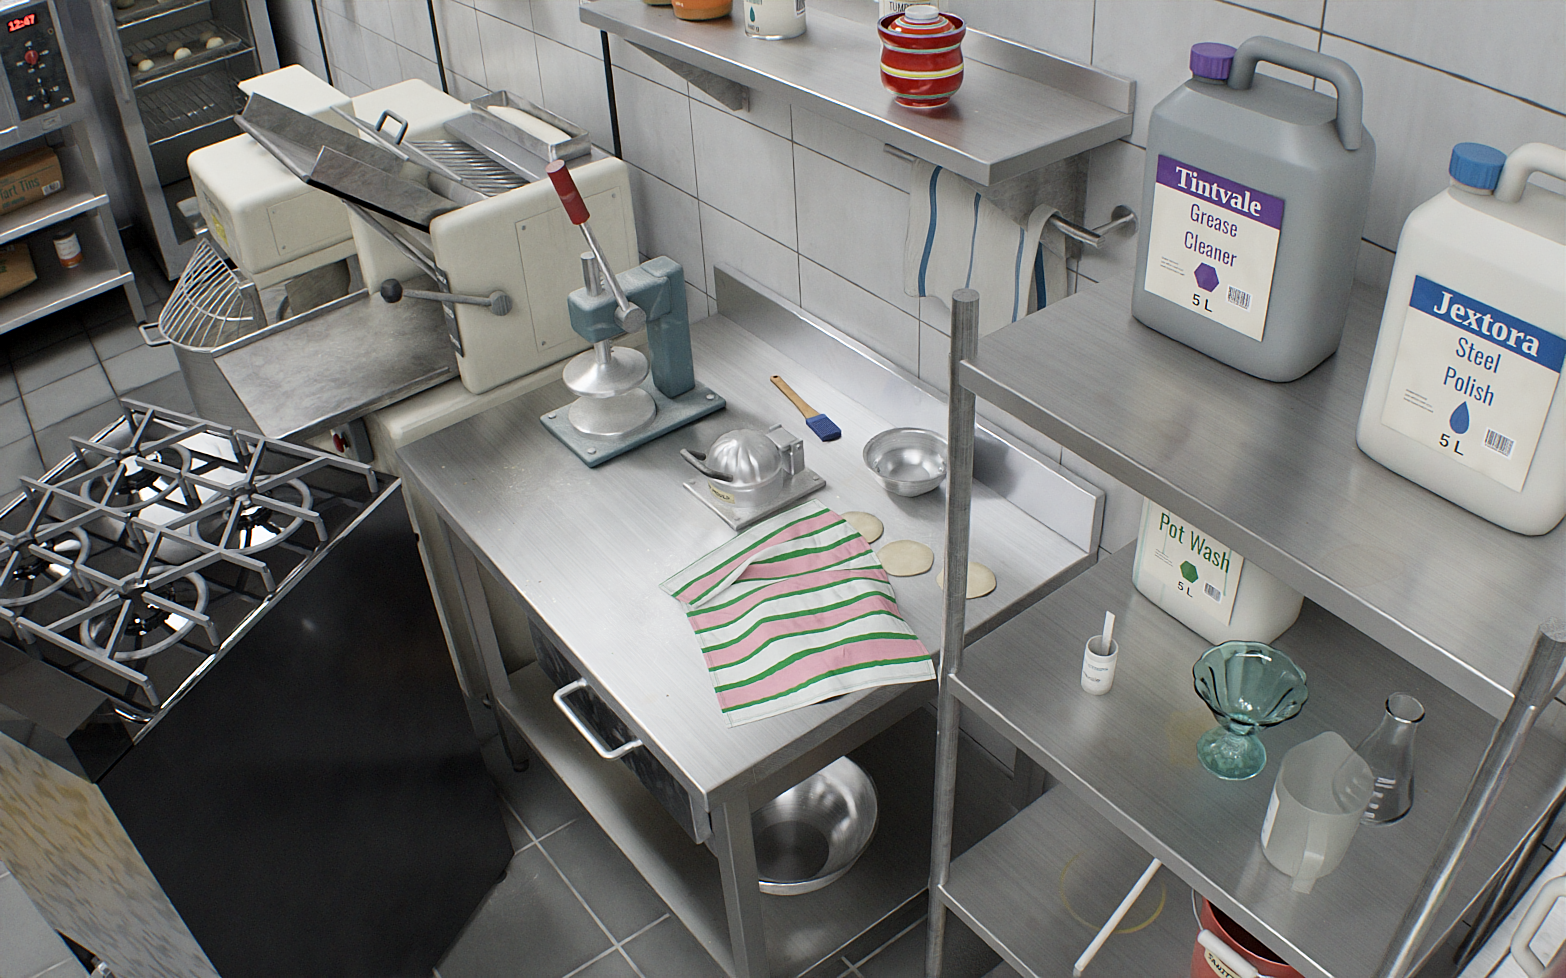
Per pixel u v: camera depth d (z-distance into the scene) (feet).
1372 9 3.635
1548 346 2.703
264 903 5.517
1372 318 3.872
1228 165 3.347
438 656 6.507
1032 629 4.707
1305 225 3.269
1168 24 4.318
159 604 5.073
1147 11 4.367
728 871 5.401
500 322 7.229
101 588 5.360
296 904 5.744
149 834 4.758
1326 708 4.297
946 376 6.303
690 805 5.170
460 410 7.362
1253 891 3.719
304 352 7.737
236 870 5.300
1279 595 4.386
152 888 4.940
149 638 5.063
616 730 5.582
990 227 5.142
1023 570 5.762
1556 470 2.849
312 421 6.997
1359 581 2.900
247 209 8.257
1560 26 3.150
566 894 7.526
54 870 5.654
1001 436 6.034
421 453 6.720
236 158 8.869
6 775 5.055
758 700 5.197
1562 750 4.037
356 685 5.903
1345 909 3.631
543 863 7.717
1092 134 4.531
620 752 5.438
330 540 5.550
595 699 5.646
